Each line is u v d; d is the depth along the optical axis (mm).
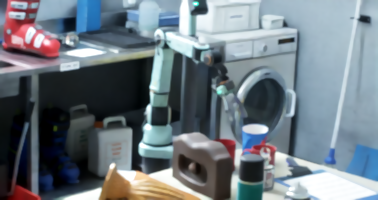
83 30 4783
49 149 4554
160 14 4955
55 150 4556
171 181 3040
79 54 4313
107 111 5214
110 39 4665
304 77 5386
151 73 5393
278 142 5432
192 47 3080
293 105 5314
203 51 3052
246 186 2484
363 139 5151
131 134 4653
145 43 4550
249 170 2473
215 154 2871
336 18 5162
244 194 2490
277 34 5218
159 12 4948
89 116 4826
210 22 5039
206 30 5063
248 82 5072
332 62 5227
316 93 5340
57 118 4480
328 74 5260
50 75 4878
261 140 3247
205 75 5069
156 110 3335
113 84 5204
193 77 3343
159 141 3347
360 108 5135
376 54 5007
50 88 4896
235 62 5020
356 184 3072
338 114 5040
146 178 2667
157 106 3344
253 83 5087
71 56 4291
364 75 5084
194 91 3361
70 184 4494
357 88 5130
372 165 4931
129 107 5326
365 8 5013
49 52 4238
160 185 2598
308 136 5428
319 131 5365
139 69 5320
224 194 2890
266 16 5408
